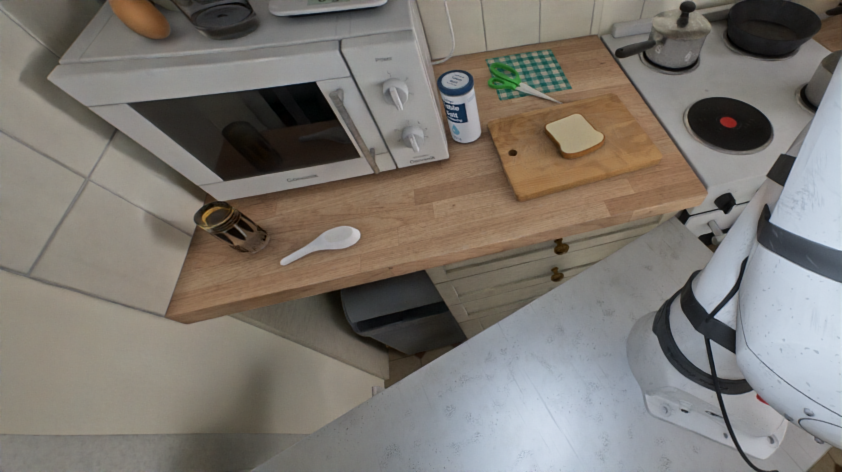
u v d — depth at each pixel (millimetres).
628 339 510
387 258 588
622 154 688
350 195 664
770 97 809
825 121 155
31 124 443
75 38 519
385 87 521
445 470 428
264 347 729
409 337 1178
